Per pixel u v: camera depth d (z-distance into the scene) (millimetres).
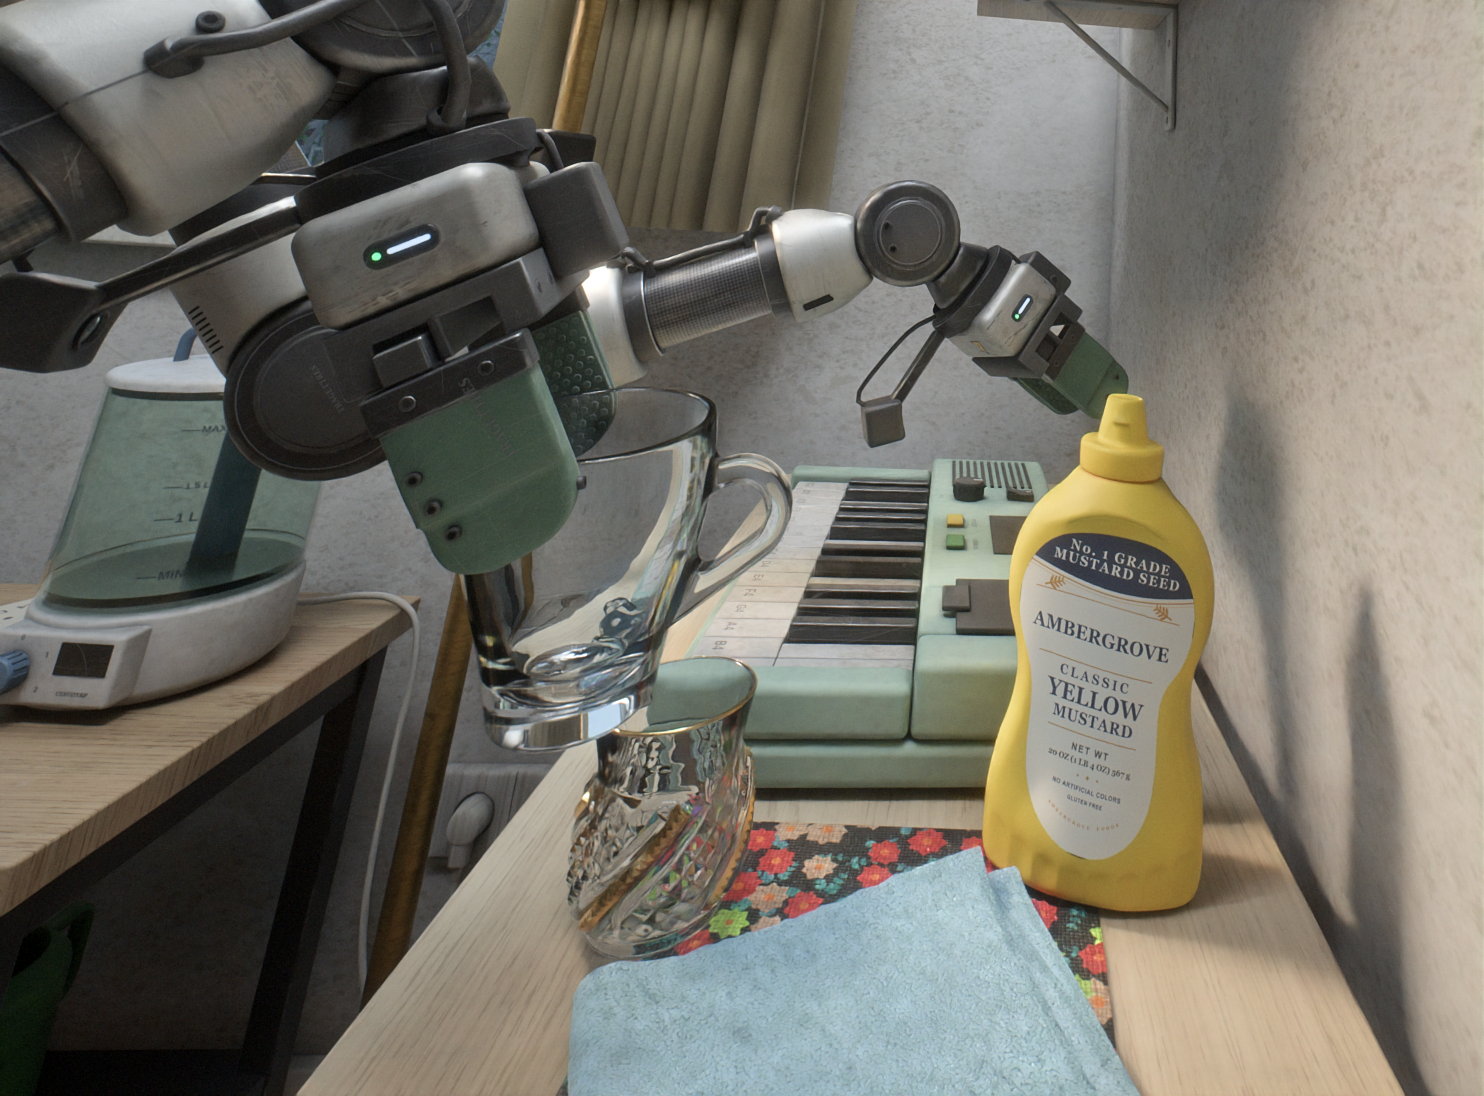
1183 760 359
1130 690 363
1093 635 370
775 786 399
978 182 1121
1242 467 543
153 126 224
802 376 1038
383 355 240
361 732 833
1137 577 374
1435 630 318
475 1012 284
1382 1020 330
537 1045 274
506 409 248
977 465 781
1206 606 377
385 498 961
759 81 1017
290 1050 771
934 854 368
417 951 306
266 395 434
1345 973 361
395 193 255
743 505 995
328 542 945
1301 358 465
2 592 837
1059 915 339
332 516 952
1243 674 510
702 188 972
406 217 253
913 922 311
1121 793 353
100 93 217
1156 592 373
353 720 822
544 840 364
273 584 743
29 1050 680
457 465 242
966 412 1045
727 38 1019
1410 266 359
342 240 246
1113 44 1190
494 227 261
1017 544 396
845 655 457
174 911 849
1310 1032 295
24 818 545
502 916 324
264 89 245
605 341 490
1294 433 466
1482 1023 273
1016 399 1055
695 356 1032
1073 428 1052
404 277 250
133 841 606
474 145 279
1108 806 351
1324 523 419
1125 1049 285
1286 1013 302
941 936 306
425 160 268
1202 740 468
